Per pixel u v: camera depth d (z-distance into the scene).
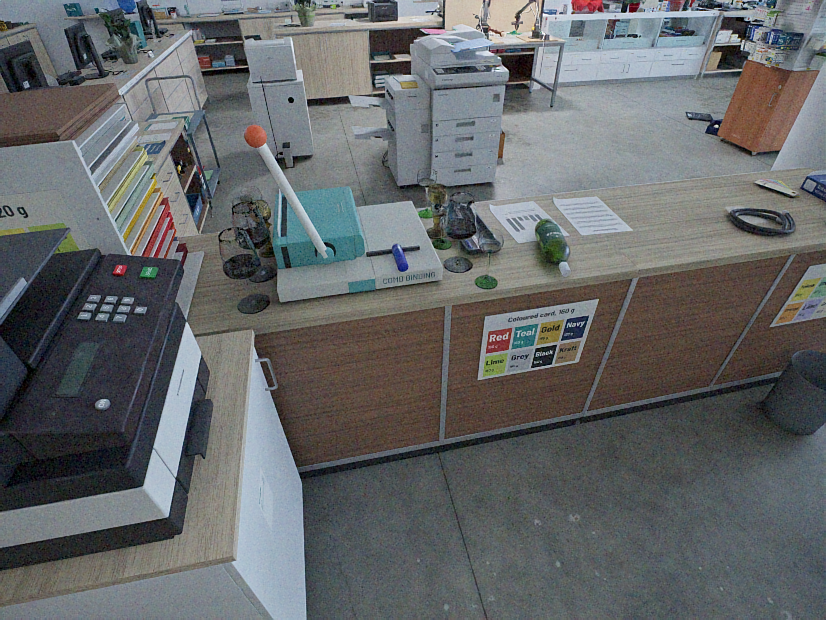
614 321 1.641
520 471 1.906
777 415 2.029
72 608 0.794
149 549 0.793
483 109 3.636
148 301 0.788
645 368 1.884
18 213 0.984
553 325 1.580
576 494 1.820
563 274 1.403
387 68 6.616
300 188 4.123
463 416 1.827
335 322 1.360
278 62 4.069
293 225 1.447
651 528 1.706
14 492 0.633
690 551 1.636
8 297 0.625
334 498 1.828
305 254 1.398
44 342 0.654
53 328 0.679
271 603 1.031
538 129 5.272
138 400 0.643
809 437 1.995
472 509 1.782
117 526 0.741
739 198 1.877
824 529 1.679
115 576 0.758
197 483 0.891
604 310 1.591
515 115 5.701
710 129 5.063
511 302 1.469
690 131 5.171
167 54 4.696
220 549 0.792
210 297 1.410
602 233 1.668
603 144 4.866
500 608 1.512
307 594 1.556
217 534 0.813
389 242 1.526
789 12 3.951
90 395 0.615
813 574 1.559
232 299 1.400
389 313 1.381
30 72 2.817
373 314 1.371
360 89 6.155
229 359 1.157
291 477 1.570
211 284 1.464
